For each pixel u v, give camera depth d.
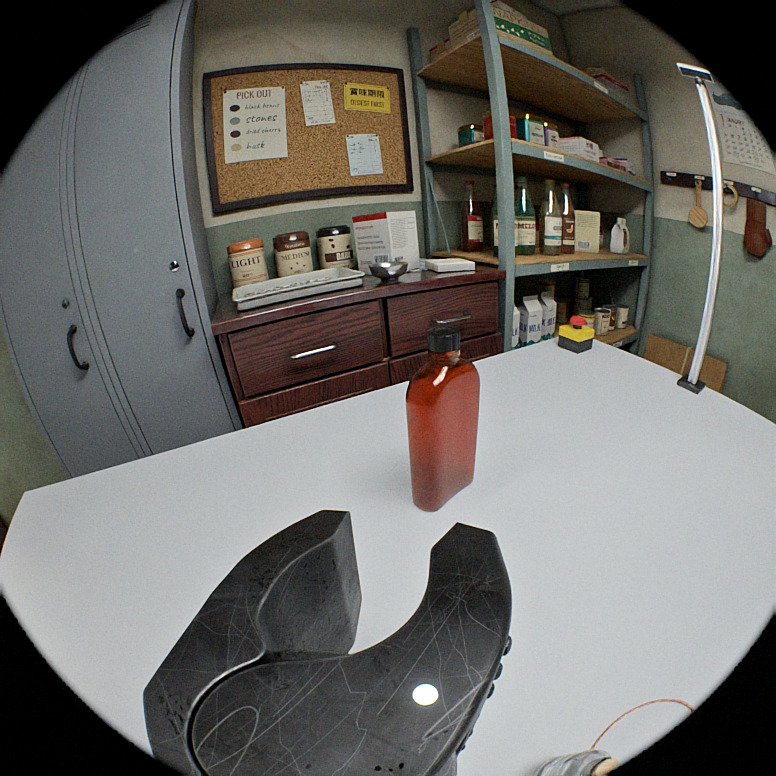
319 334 0.716
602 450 0.440
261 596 0.075
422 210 1.166
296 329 0.688
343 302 0.704
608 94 0.783
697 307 1.106
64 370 0.528
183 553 0.329
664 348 1.281
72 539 0.316
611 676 0.171
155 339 0.621
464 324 0.879
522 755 0.129
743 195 0.681
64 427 0.562
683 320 1.193
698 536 0.266
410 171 1.063
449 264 0.855
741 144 0.557
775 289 0.698
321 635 0.105
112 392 0.607
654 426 0.468
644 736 0.096
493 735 0.153
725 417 0.446
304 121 0.848
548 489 0.391
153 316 0.601
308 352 0.684
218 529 0.368
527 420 0.533
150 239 0.539
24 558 0.248
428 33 0.841
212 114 0.714
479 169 1.176
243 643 0.059
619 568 0.269
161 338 0.627
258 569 0.086
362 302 0.737
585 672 0.183
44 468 0.824
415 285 0.763
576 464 0.423
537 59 0.680
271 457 0.500
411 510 0.389
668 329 1.283
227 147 0.784
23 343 0.447
